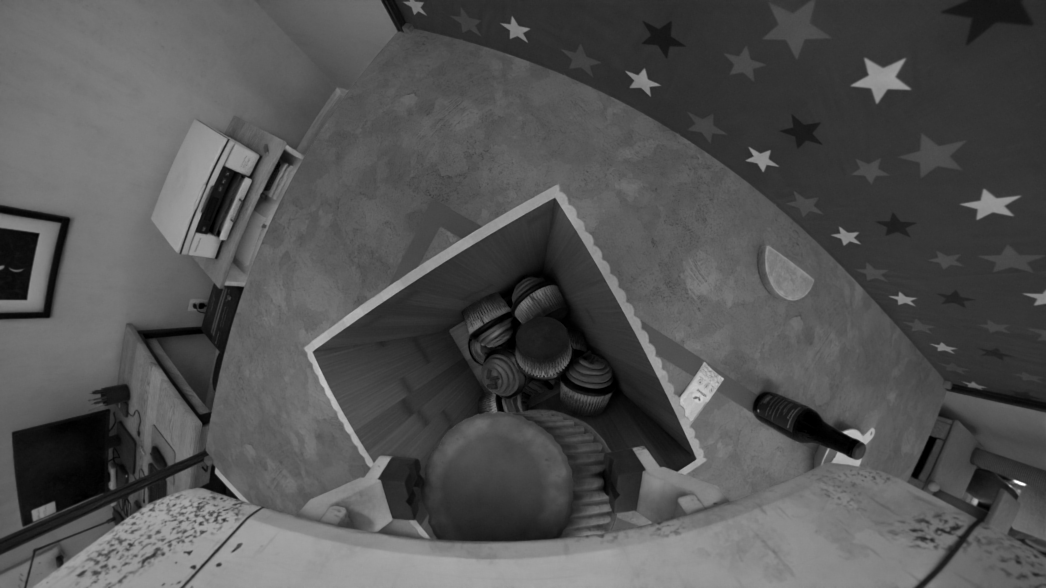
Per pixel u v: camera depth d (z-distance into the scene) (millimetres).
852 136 243
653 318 486
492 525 82
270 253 531
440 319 367
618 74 432
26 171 304
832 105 232
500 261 271
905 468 424
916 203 231
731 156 450
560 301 363
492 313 379
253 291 532
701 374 473
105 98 419
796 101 266
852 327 456
